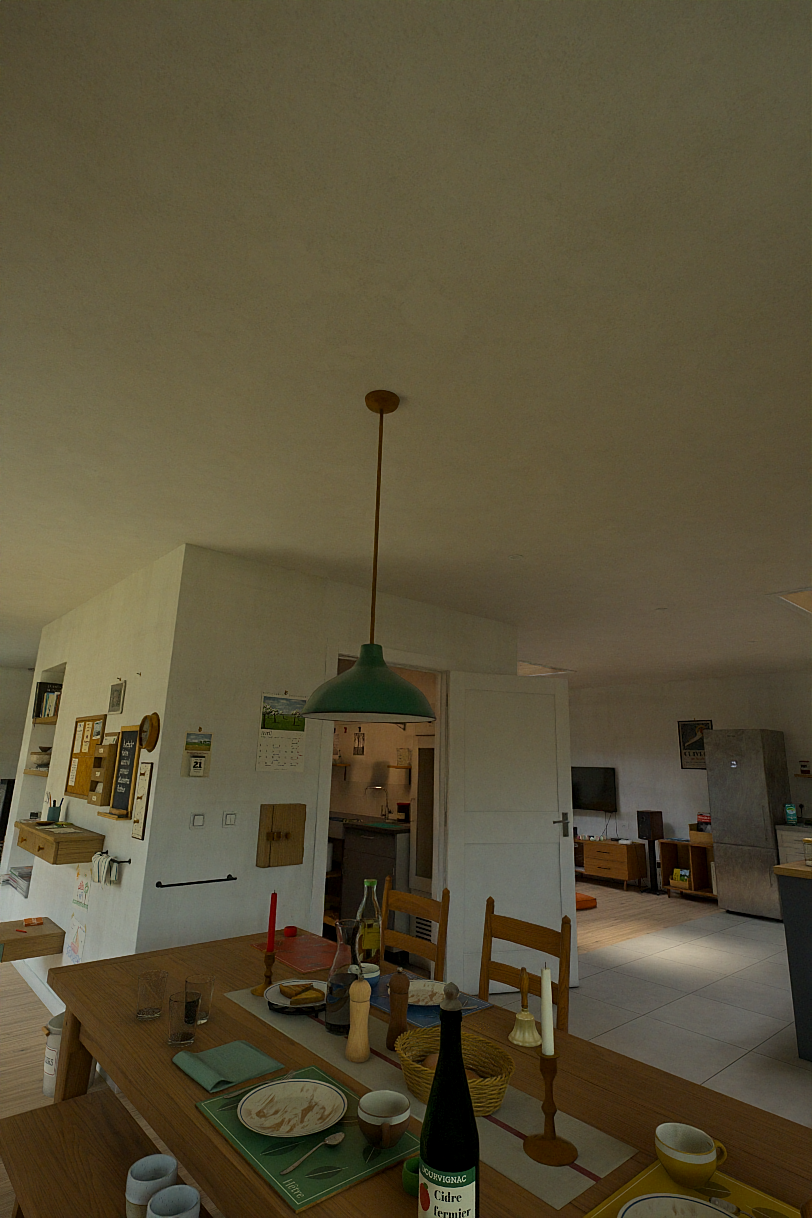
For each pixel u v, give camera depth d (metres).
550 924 4.184
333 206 1.282
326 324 1.630
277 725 3.494
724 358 1.721
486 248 1.376
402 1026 1.481
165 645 3.261
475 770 4.282
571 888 4.275
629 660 6.533
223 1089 1.276
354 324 1.627
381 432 1.928
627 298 1.511
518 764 4.381
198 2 0.942
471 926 4.033
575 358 1.738
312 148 1.162
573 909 4.245
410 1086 1.265
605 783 8.292
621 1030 3.478
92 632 4.369
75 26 0.978
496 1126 1.170
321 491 2.640
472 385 1.874
